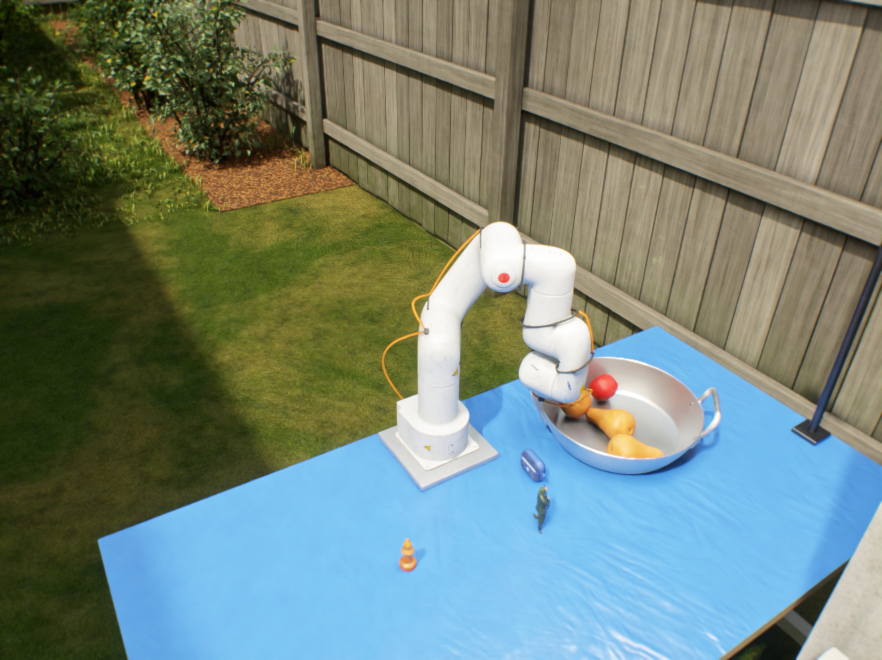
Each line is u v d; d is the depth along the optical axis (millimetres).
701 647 1043
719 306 2416
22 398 2673
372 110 4204
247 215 4226
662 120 2392
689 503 1297
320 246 3872
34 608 1885
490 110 3210
